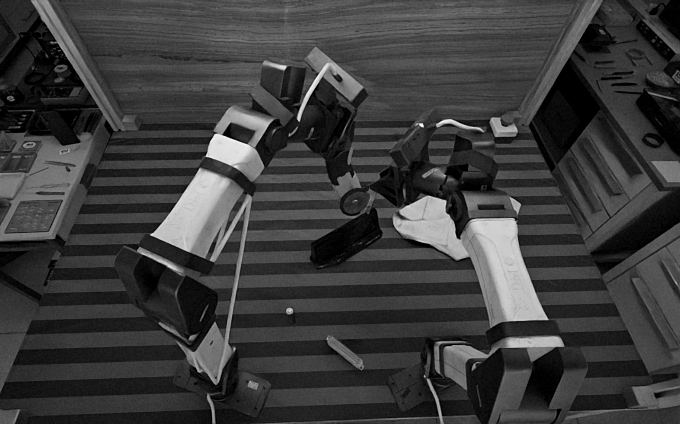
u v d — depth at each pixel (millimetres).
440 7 950
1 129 1403
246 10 939
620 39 1813
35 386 770
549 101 2370
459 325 858
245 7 932
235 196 489
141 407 752
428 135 595
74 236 977
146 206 1035
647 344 1473
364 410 755
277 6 933
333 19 966
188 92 1136
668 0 1898
